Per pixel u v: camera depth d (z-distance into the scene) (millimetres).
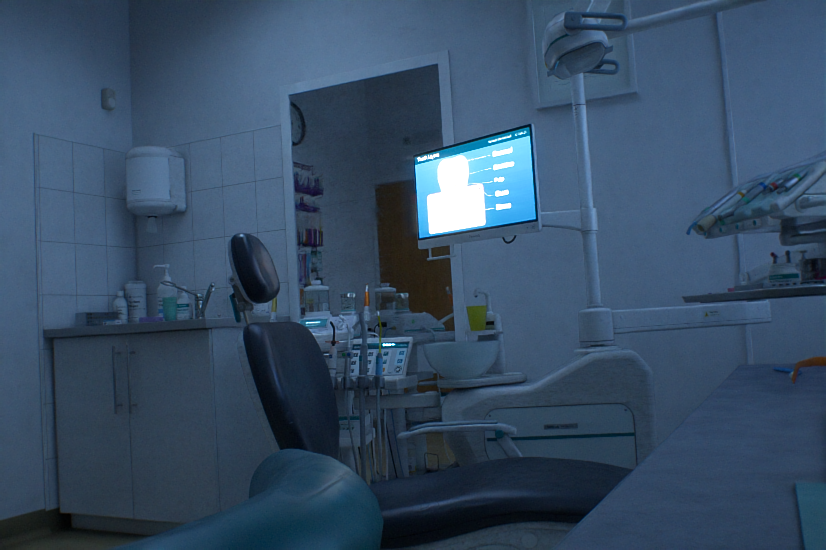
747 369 1271
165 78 4227
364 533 365
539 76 3308
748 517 395
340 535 342
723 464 531
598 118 3217
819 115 2863
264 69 3946
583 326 2476
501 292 3371
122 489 3489
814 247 2162
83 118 4025
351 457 3358
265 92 3938
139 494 3445
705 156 3033
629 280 3142
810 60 2881
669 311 2542
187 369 3350
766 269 2501
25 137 3705
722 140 3007
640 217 3132
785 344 2889
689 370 3032
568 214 2510
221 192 4025
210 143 4068
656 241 3102
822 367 1215
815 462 515
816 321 2846
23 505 3532
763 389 967
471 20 3472
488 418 2453
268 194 3899
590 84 3218
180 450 3353
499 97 3404
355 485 412
